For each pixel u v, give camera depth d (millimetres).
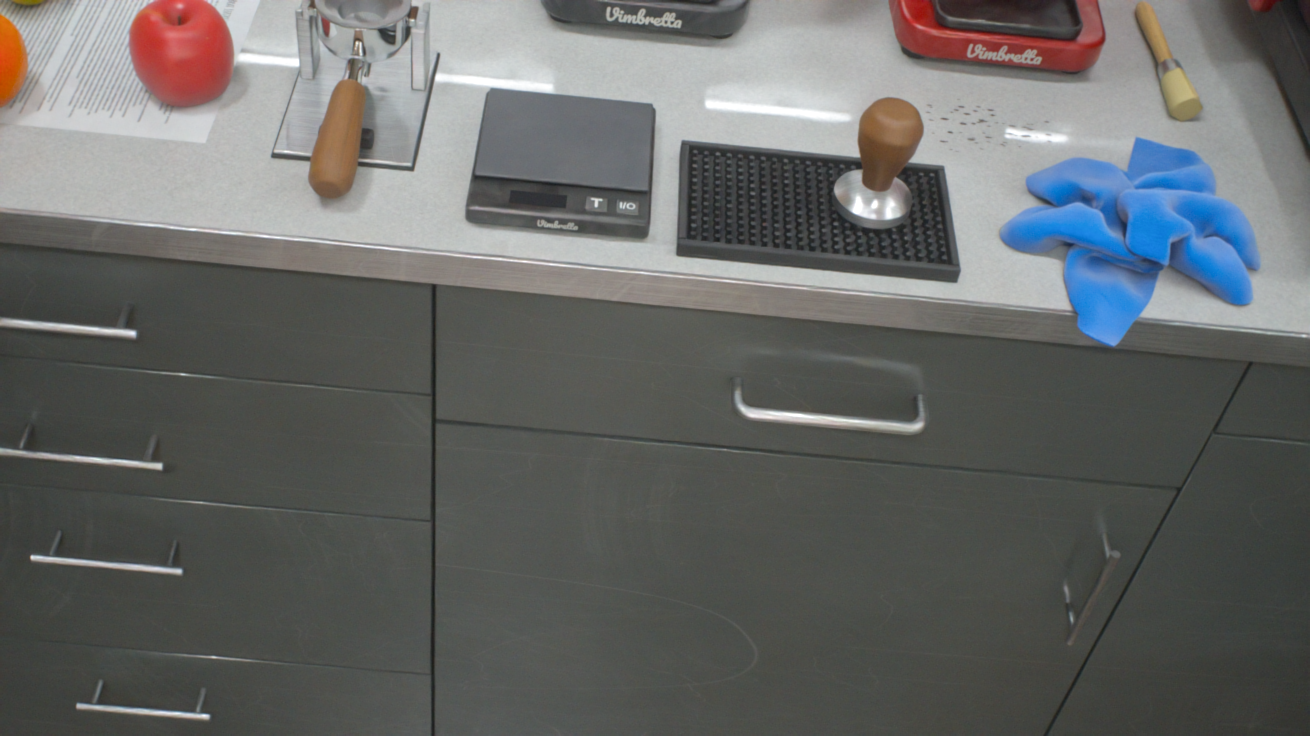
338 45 1138
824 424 1152
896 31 1283
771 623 1405
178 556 1370
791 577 1354
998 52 1264
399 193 1112
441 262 1077
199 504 1316
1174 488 1251
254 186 1103
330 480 1285
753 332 1138
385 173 1126
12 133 1120
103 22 1224
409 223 1090
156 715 1501
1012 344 1136
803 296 1086
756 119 1213
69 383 1213
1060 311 1087
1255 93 1303
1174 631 1387
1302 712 1471
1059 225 1110
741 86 1242
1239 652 1406
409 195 1111
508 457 1255
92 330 1123
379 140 1143
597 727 1546
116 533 1350
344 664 1484
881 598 1370
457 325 1146
